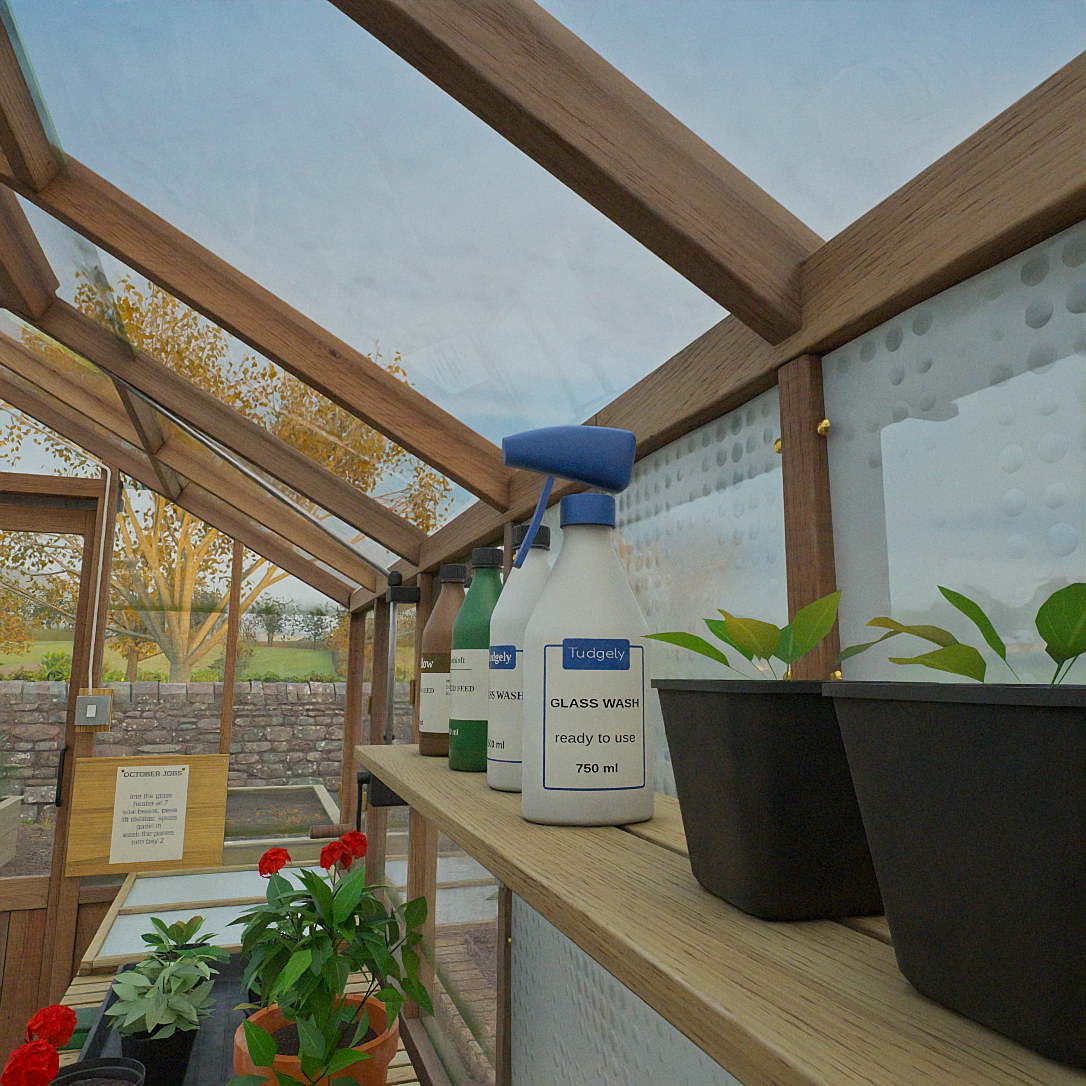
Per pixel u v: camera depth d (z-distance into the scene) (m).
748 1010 0.230
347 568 2.230
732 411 0.616
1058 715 0.191
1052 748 0.192
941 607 0.412
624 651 0.523
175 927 1.546
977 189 0.389
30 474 2.552
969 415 0.404
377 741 2.188
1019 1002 0.204
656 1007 0.265
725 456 0.620
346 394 1.039
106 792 2.486
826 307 0.490
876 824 0.248
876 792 0.247
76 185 0.969
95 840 2.458
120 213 0.981
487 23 0.468
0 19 0.738
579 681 0.513
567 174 0.495
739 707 0.310
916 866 0.234
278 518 2.189
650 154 0.492
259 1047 0.721
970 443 0.402
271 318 1.022
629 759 0.513
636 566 0.757
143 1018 1.209
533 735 0.517
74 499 2.663
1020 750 0.198
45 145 0.910
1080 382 0.353
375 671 2.214
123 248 0.976
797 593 0.502
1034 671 0.363
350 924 0.797
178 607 2.656
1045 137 0.356
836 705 0.262
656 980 0.266
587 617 0.523
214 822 2.571
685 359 0.652
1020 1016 0.204
